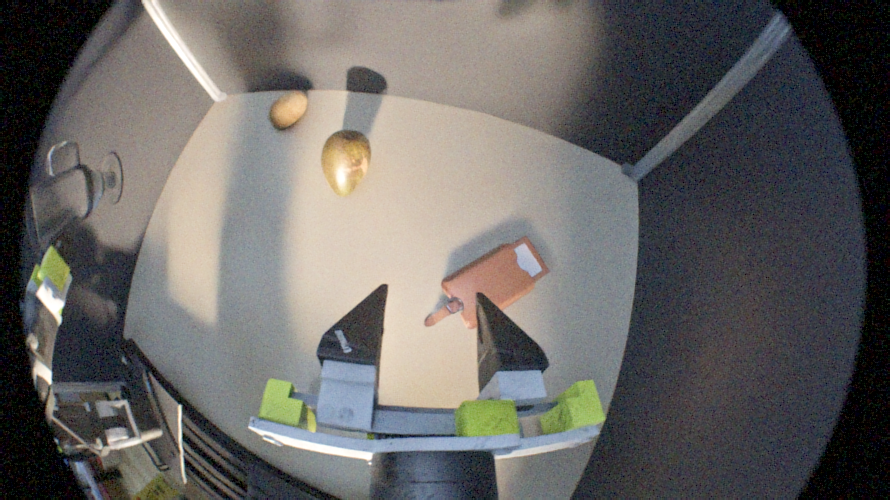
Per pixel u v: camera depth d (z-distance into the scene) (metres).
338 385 0.099
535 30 0.227
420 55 0.318
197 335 0.320
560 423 0.105
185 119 0.370
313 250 0.356
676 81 0.192
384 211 0.370
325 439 0.084
